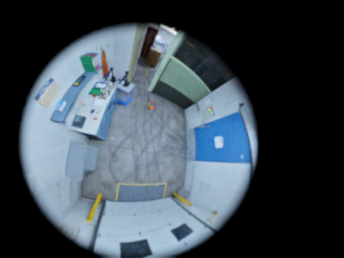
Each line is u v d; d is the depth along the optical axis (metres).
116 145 2.060
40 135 0.413
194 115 2.757
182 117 3.315
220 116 1.493
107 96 1.298
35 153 0.352
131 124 2.326
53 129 0.612
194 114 2.757
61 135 0.799
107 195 1.681
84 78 0.743
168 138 2.702
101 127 1.354
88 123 1.096
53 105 0.507
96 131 1.139
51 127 0.570
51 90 0.386
